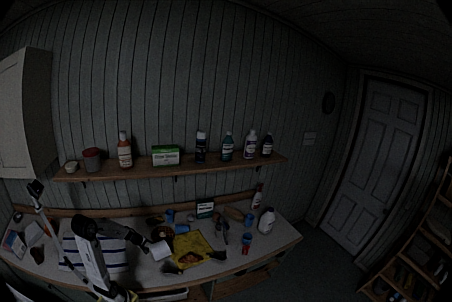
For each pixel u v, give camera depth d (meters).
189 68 0.918
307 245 1.904
